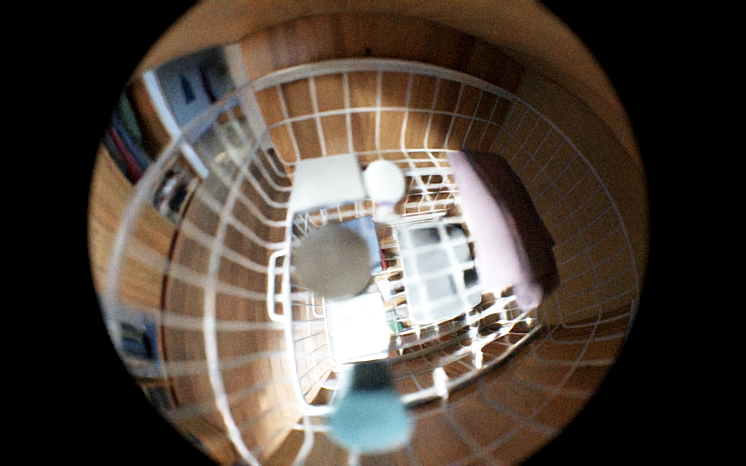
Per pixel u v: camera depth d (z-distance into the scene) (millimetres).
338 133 275
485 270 165
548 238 155
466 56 146
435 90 214
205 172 1178
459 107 243
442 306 331
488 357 211
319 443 68
